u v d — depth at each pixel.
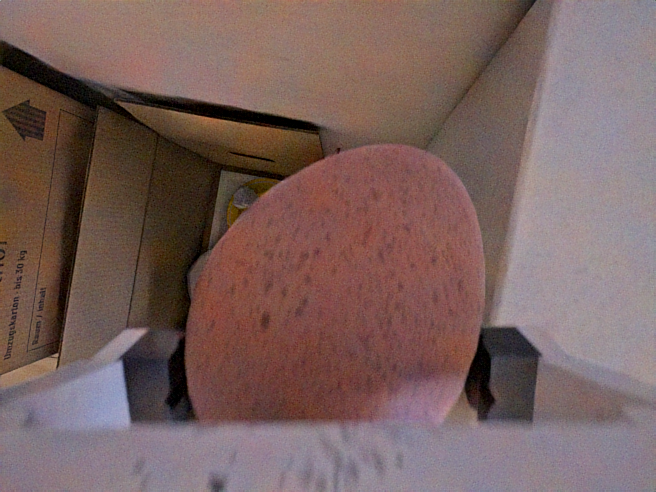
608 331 0.187
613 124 0.184
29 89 0.571
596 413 0.071
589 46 0.184
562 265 0.187
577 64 0.184
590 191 0.186
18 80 0.552
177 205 0.961
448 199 0.085
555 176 0.186
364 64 0.411
